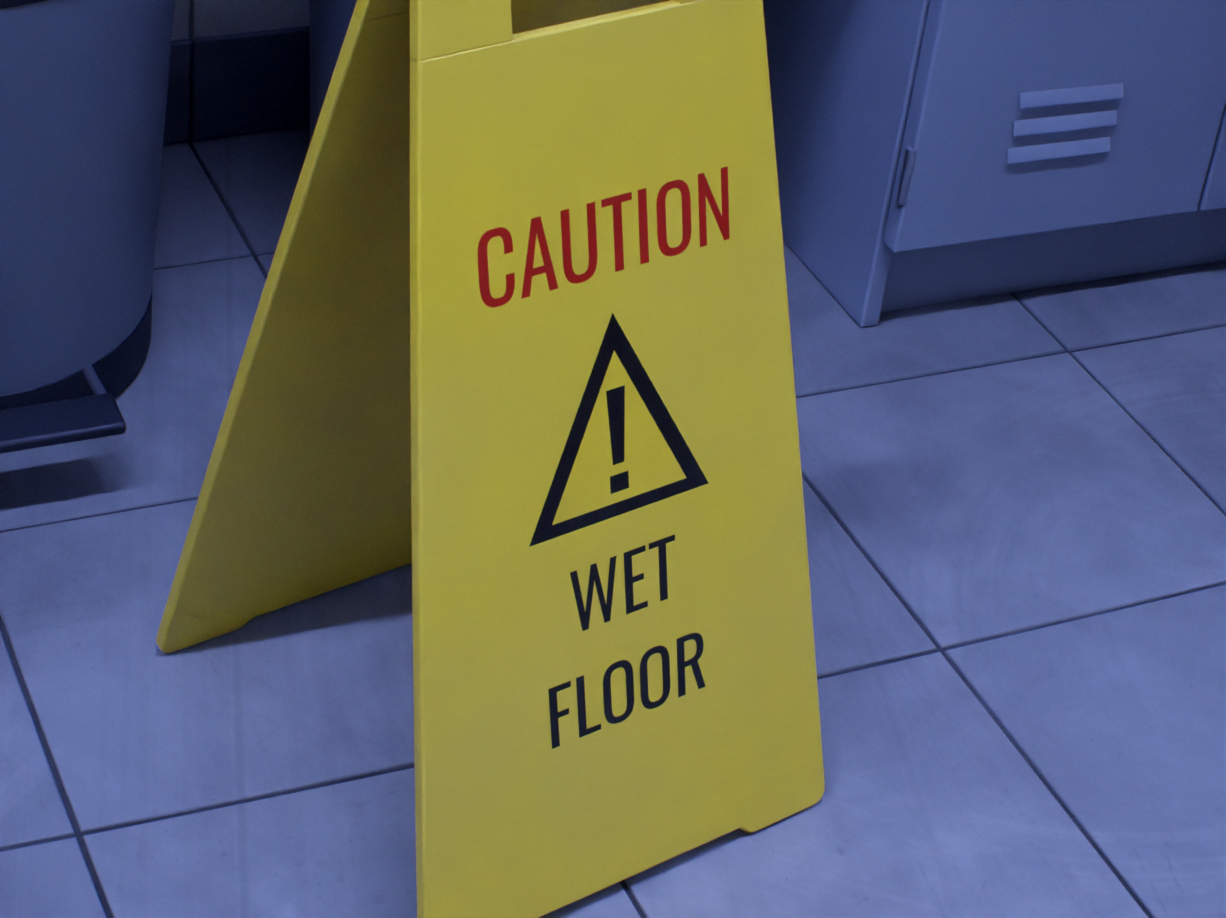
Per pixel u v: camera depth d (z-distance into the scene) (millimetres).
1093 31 1881
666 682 1416
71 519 1684
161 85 1698
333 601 1642
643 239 1304
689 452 1371
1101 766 1592
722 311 1354
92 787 1471
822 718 1602
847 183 1976
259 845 1450
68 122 1603
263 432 1448
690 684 1429
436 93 1197
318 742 1529
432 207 1216
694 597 1409
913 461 1852
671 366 1344
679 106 1291
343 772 1510
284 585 1596
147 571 1645
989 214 1949
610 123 1267
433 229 1221
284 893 1420
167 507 1704
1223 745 1622
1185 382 1988
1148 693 1658
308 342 1405
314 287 1368
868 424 1885
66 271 1679
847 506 1796
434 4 1180
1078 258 2080
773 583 1444
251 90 2117
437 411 1257
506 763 1361
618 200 1285
